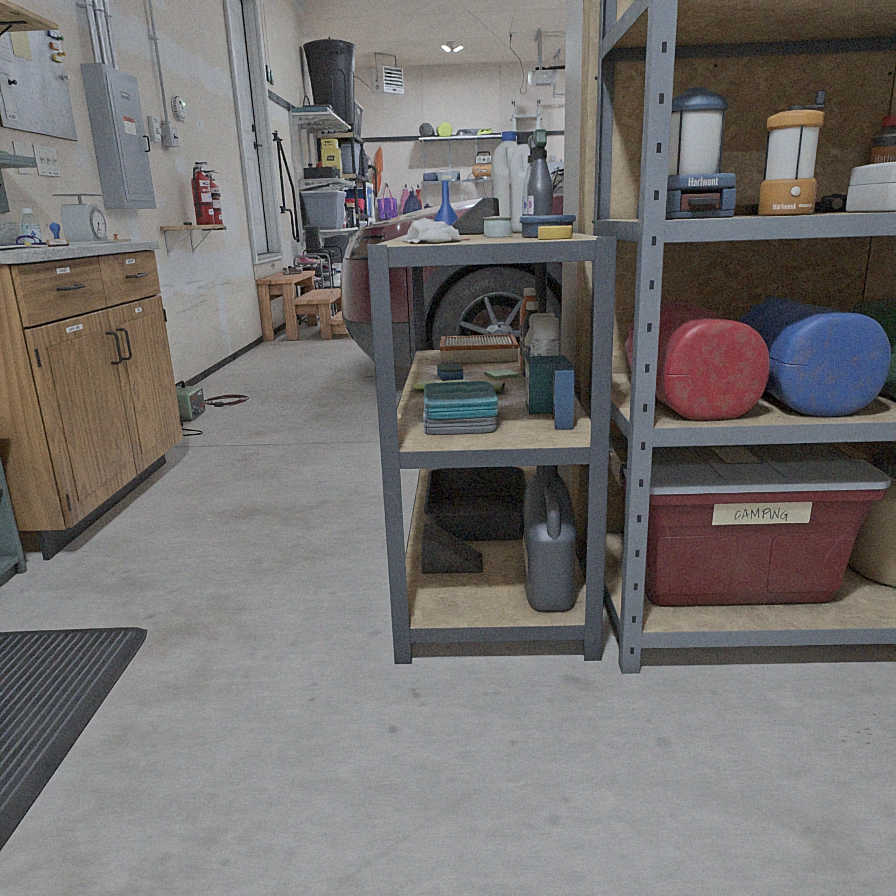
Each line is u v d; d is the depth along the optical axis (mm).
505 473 2282
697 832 1138
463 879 1072
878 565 1651
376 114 11201
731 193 1312
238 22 5891
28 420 2014
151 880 1087
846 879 1051
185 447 3205
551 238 1378
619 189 1707
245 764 1314
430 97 11114
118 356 2371
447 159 11386
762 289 1773
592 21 1599
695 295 1780
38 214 2866
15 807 1228
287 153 7018
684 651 1605
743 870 1071
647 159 1219
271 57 6510
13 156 2477
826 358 1354
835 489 1451
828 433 1363
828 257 1747
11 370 1970
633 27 1431
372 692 1502
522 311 2089
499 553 1900
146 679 1571
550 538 1550
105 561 2134
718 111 1291
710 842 1120
